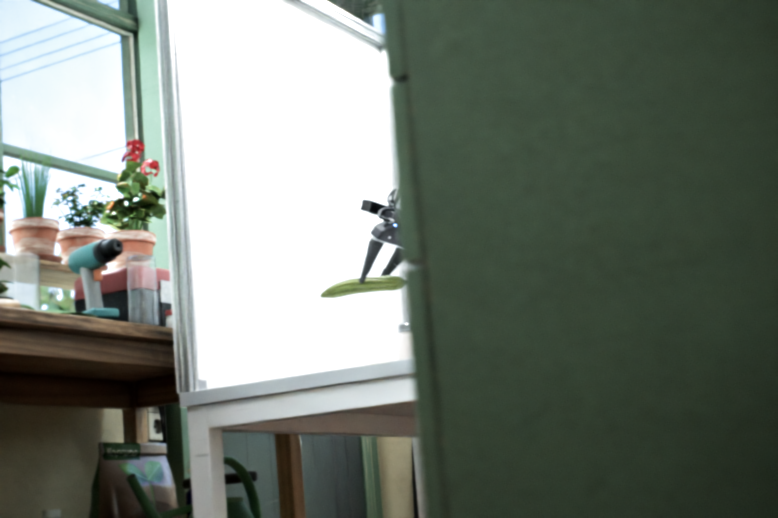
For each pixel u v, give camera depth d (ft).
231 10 10.554
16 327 8.411
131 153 11.362
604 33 3.071
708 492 2.828
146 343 9.450
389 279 9.913
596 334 2.993
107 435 11.626
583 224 3.040
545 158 3.106
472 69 3.229
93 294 10.045
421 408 3.192
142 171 12.127
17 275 10.558
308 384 8.707
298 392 8.775
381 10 3.383
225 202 10.051
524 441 3.047
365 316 11.591
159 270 10.357
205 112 10.018
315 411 8.695
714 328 2.864
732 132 2.896
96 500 10.478
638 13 3.035
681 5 2.987
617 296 2.979
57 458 11.068
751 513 2.779
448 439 3.142
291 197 10.868
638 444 2.915
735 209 2.872
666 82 2.983
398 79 3.351
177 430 12.117
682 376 2.885
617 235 2.996
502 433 3.076
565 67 3.109
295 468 10.704
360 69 12.255
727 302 2.857
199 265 9.640
